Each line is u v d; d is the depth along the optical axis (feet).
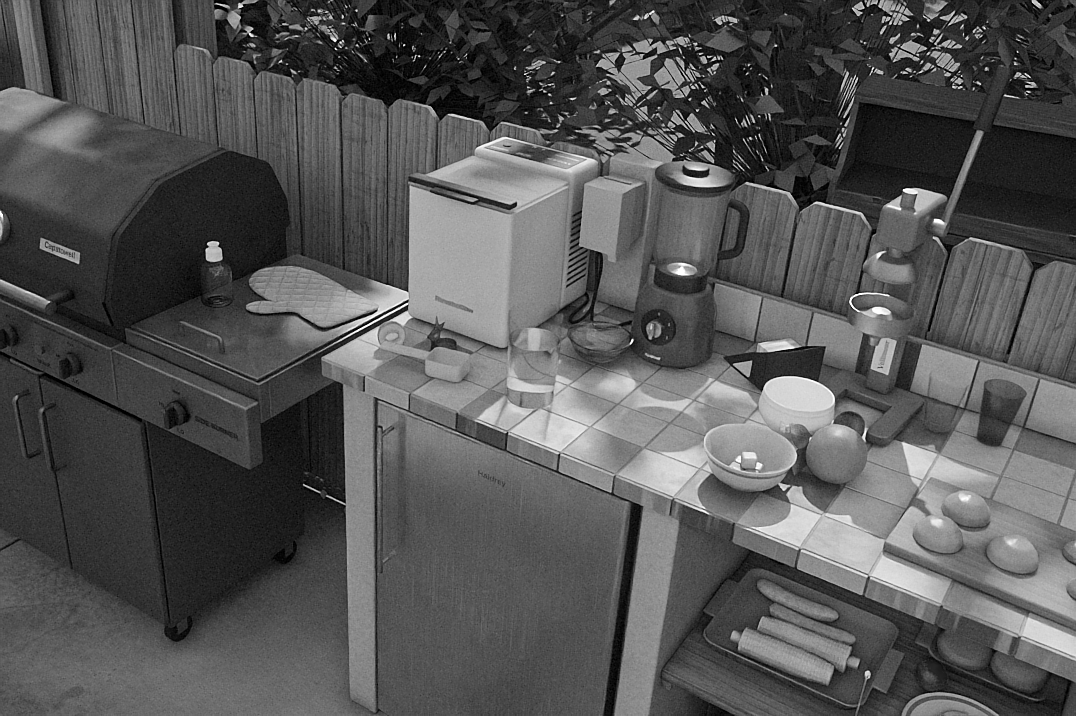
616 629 6.465
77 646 8.604
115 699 8.153
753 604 7.080
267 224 7.880
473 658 7.208
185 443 7.922
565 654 6.710
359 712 8.193
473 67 16.069
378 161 8.702
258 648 8.711
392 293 7.733
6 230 7.254
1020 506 5.844
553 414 6.373
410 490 6.912
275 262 8.142
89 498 8.235
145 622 8.887
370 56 16.935
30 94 8.193
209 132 9.637
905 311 6.295
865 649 6.774
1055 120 9.706
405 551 7.169
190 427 6.908
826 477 5.811
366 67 17.310
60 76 10.468
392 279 9.104
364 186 8.885
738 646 6.601
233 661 8.569
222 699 8.220
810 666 6.422
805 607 6.982
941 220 5.974
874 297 6.381
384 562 7.179
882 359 6.597
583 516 6.192
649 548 6.094
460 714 7.516
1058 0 11.143
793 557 5.429
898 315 6.332
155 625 8.864
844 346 7.009
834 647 6.546
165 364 6.931
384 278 9.157
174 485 7.959
